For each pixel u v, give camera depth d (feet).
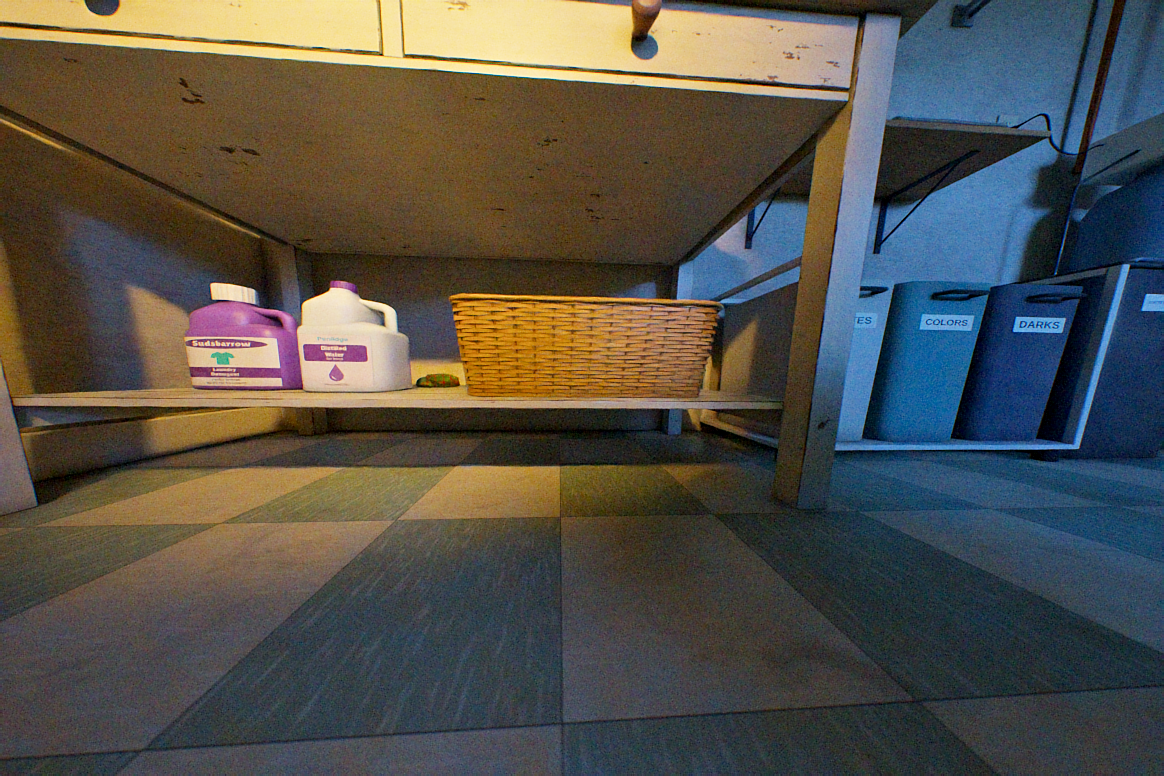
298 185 1.698
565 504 1.388
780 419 1.516
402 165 1.522
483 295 1.379
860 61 1.102
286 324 1.816
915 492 1.584
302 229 2.231
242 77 1.072
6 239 1.502
